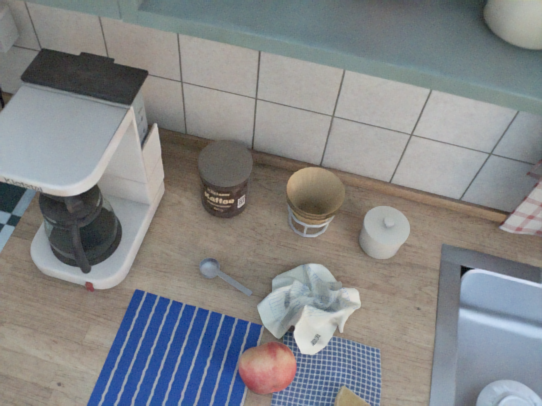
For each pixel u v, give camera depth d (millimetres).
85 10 498
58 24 950
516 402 972
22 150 720
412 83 472
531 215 944
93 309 926
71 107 769
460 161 979
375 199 1097
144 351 890
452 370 901
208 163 959
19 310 916
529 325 1128
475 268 1018
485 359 1095
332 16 495
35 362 867
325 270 982
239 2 498
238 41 484
